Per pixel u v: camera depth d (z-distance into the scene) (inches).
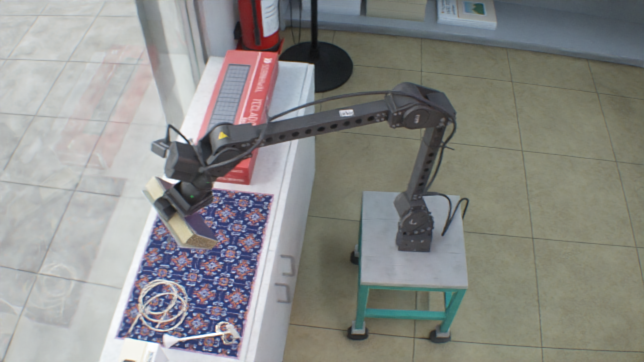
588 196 87.76
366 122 46.54
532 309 75.51
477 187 89.10
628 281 77.69
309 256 81.45
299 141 64.89
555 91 103.53
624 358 70.15
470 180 90.00
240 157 42.34
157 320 49.52
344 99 101.70
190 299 51.15
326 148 94.36
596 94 103.24
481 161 92.50
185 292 51.49
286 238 61.87
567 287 77.49
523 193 88.28
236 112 62.28
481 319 74.82
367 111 45.98
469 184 89.49
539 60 109.29
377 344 72.90
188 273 52.87
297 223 71.15
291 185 61.71
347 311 75.97
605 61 109.75
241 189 59.18
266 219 56.76
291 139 45.52
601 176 90.39
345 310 76.06
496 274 79.18
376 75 105.79
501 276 78.95
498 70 107.07
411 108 45.59
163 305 50.72
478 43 112.14
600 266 79.49
